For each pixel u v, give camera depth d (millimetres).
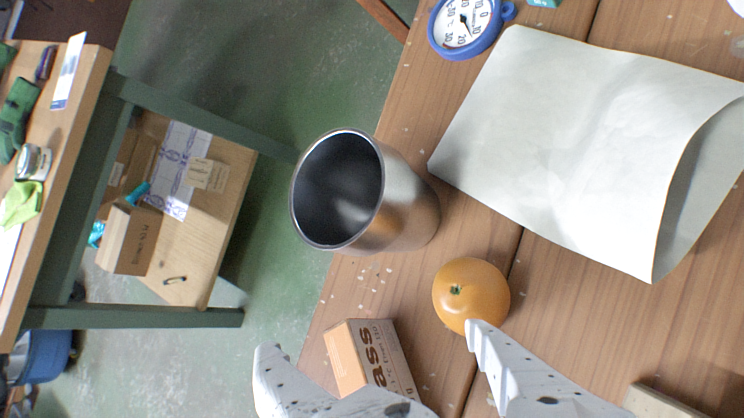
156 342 2029
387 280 356
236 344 1719
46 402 2539
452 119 351
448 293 269
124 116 1239
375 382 289
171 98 1306
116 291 2329
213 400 1731
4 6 4231
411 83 382
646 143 229
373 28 1637
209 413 1729
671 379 239
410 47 390
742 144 237
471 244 321
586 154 270
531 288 291
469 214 327
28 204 1122
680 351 239
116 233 1772
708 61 259
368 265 369
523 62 312
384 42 1592
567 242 272
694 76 236
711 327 234
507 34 332
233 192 1603
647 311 252
